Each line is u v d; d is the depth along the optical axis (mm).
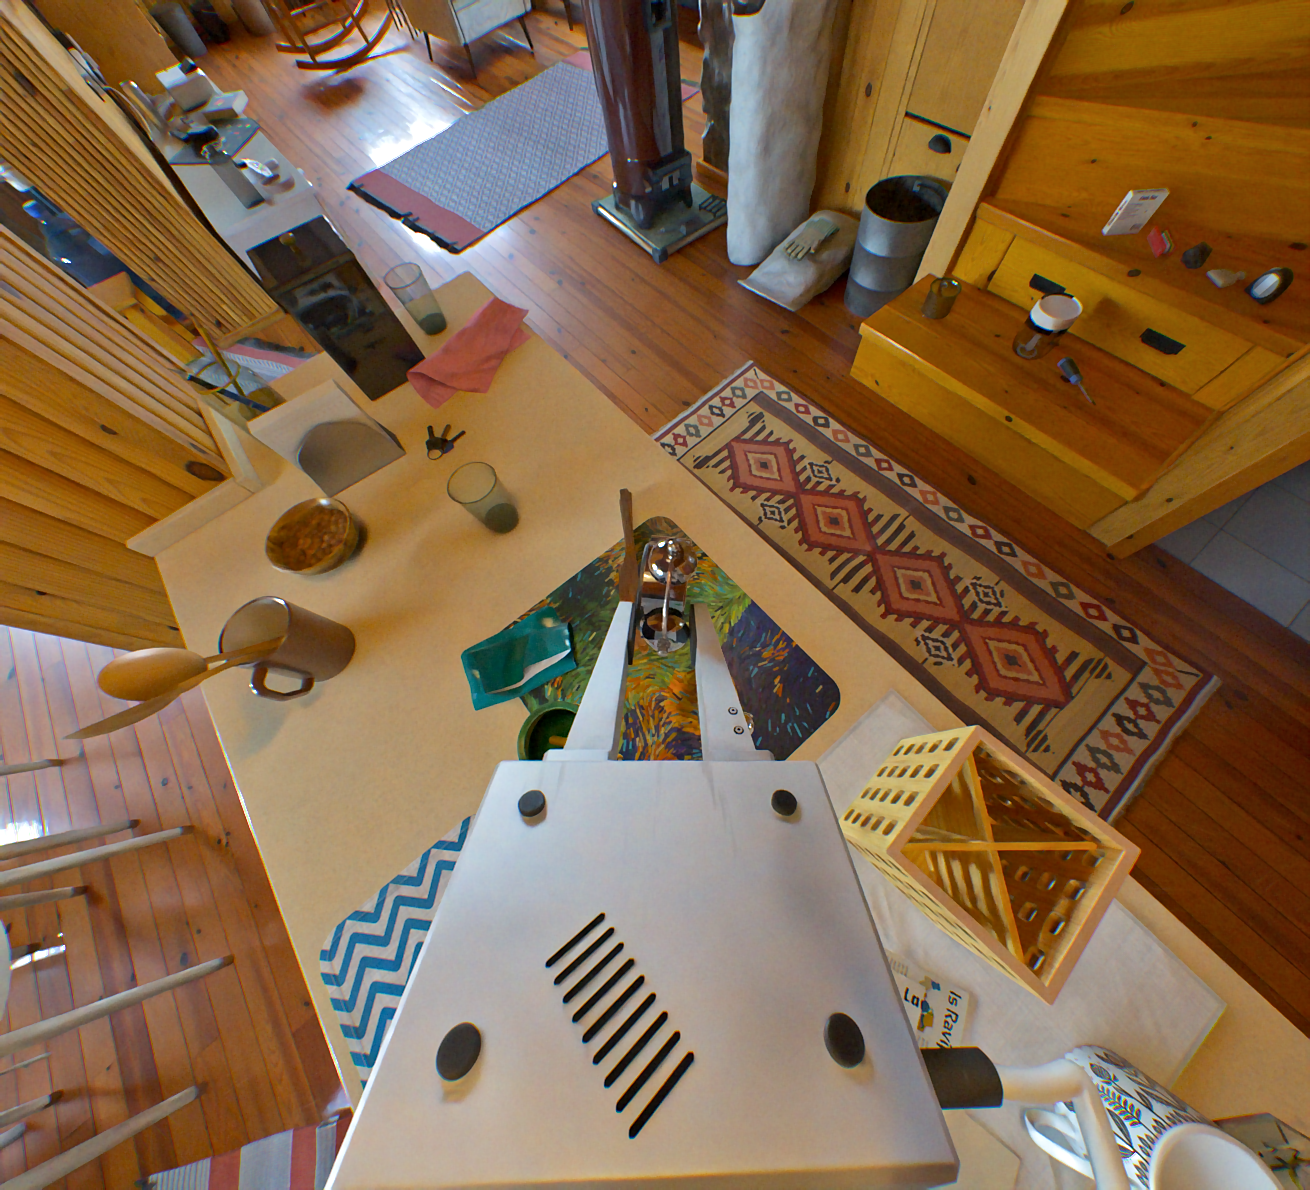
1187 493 1195
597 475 608
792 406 1775
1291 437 984
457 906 80
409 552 587
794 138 1730
